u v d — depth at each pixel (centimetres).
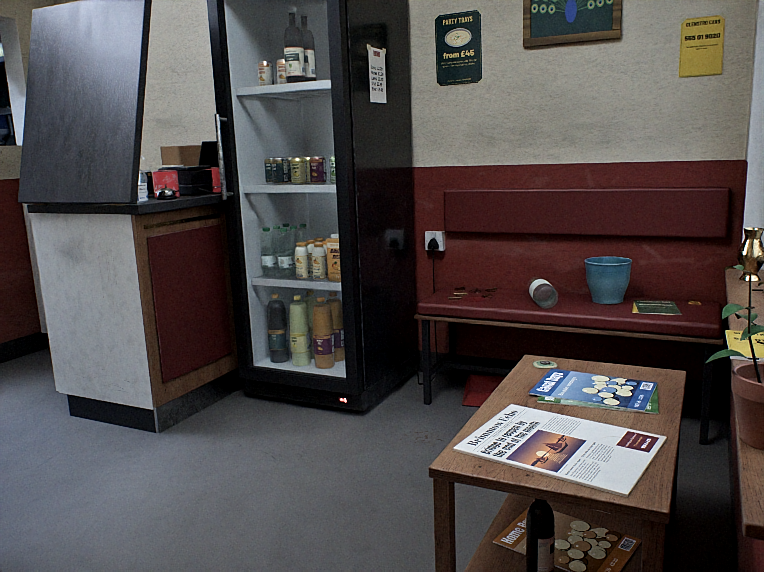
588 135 273.8
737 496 172.5
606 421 156.5
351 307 264.0
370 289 275.8
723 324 265.9
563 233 282.5
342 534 194.2
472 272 308.0
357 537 192.4
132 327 263.3
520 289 299.6
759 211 233.3
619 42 261.7
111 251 259.8
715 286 264.4
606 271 258.3
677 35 252.6
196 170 302.5
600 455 138.6
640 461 135.4
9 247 371.2
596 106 270.2
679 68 254.1
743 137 249.9
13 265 374.0
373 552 185.0
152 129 374.2
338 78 246.4
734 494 185.3
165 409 271.7
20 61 372.2
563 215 280.9
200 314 285.4
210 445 256.5
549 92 277.0
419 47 297.4
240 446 254.6
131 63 247.6
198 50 349.7
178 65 357.3
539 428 152.7
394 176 290.4
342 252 260.7
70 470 240.4
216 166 320.9
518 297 281.1
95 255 264.2
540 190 283.1
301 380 282.3
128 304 261.6
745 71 245.4
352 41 250.5
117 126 249.4
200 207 282.9
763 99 226.1
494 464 137.7
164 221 264.7
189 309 279.1
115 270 261.0
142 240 254.9
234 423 276.3
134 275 257.0
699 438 241.5
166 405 272.0
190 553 187.8
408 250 308.5
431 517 201.2
